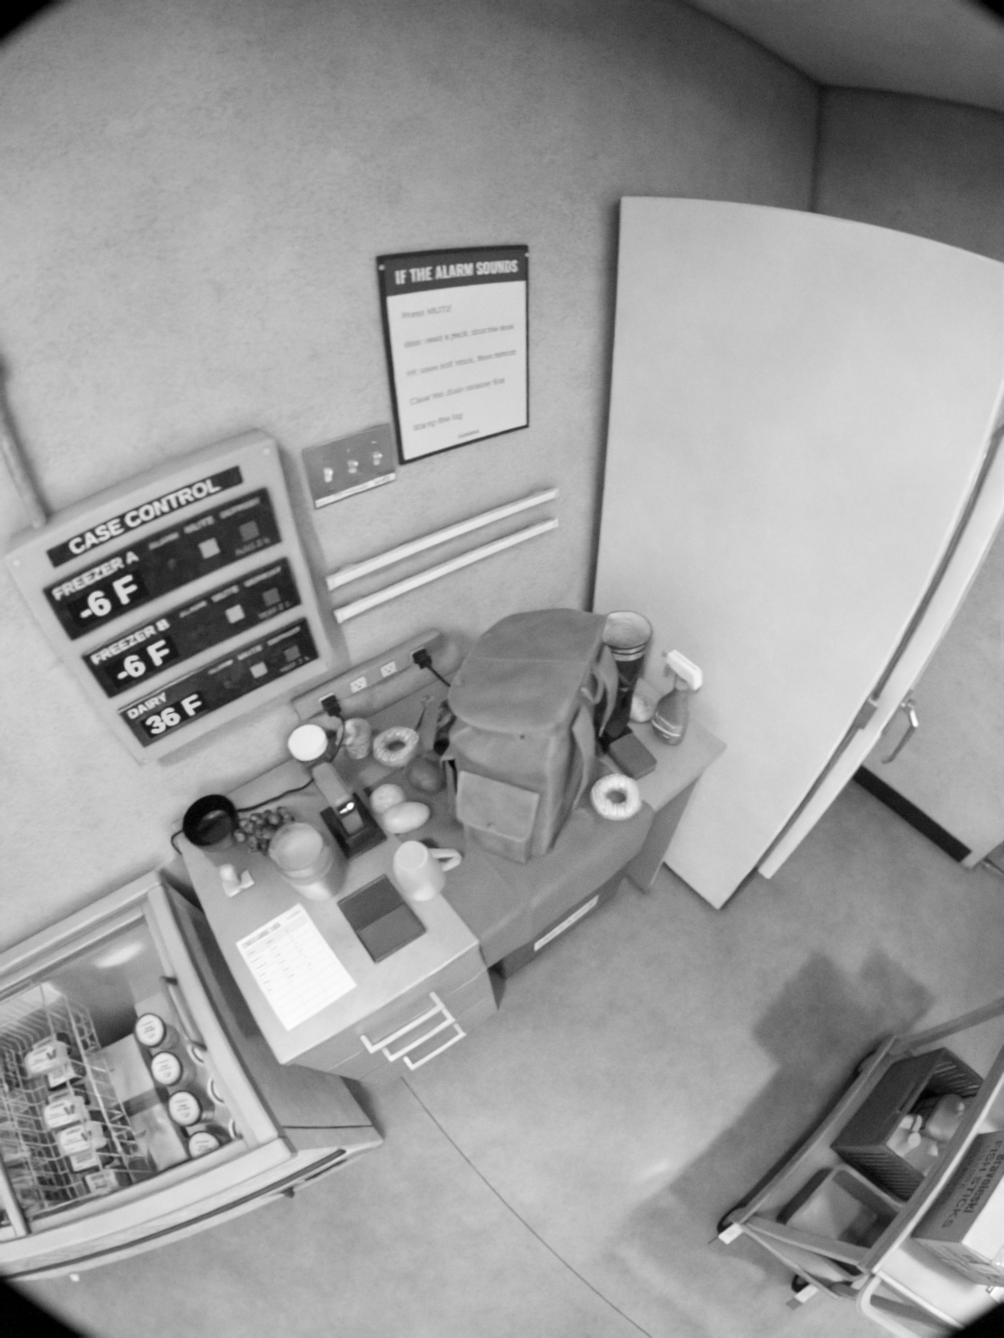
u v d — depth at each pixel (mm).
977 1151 473
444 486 1050
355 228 647
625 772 1139
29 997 829
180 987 854
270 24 353
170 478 637
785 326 746
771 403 847
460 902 944
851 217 1112
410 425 915
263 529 765
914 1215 427
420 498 1031
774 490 932
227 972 1062
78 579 605
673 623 1324
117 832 953
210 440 713
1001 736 1467
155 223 473
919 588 774
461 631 1320
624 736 1181
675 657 1081
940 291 516
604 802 1056
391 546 1052
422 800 1106
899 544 773
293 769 1159
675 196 925
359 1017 782
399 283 740
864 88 792
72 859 898
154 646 739
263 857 998
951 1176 470
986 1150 455
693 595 1228
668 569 1255
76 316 480
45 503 587
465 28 484
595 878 1091
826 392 754
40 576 569
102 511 591
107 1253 511
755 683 1188
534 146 699
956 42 367
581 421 1174
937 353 572
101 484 634
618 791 1115
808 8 469
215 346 636
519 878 979
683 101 760
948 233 919
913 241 503
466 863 1002
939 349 566
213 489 685
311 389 771
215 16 304
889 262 551
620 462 1214
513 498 1183
